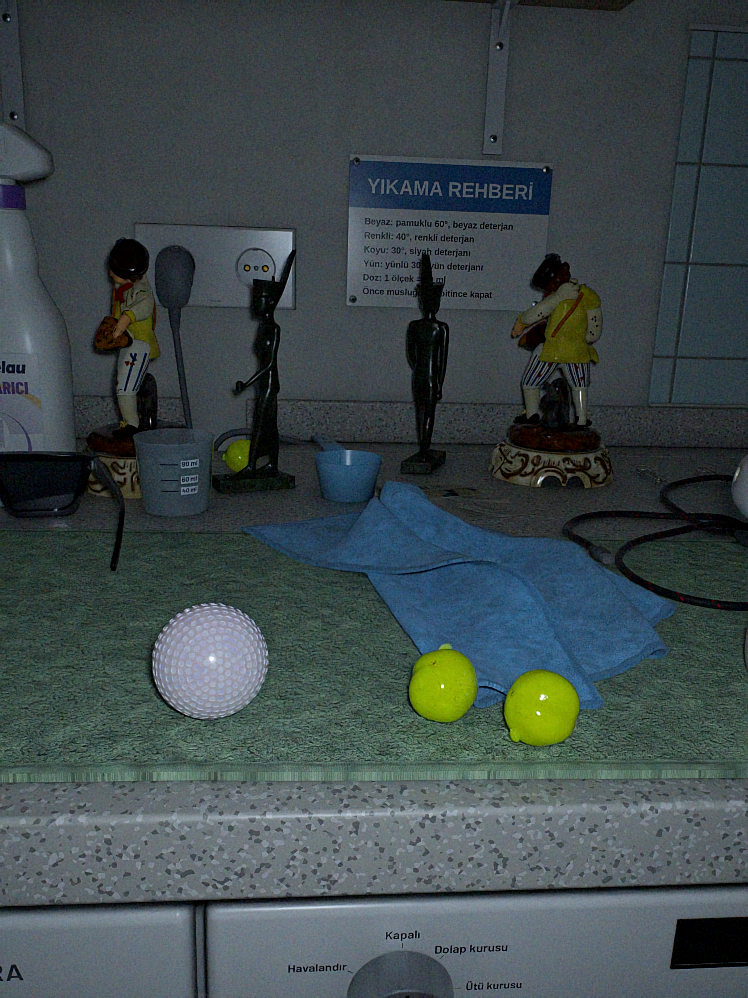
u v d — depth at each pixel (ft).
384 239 2.965
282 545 1.941
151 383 2.426
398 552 1.753
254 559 1.870
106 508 2.241
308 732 1.208
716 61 2.891
